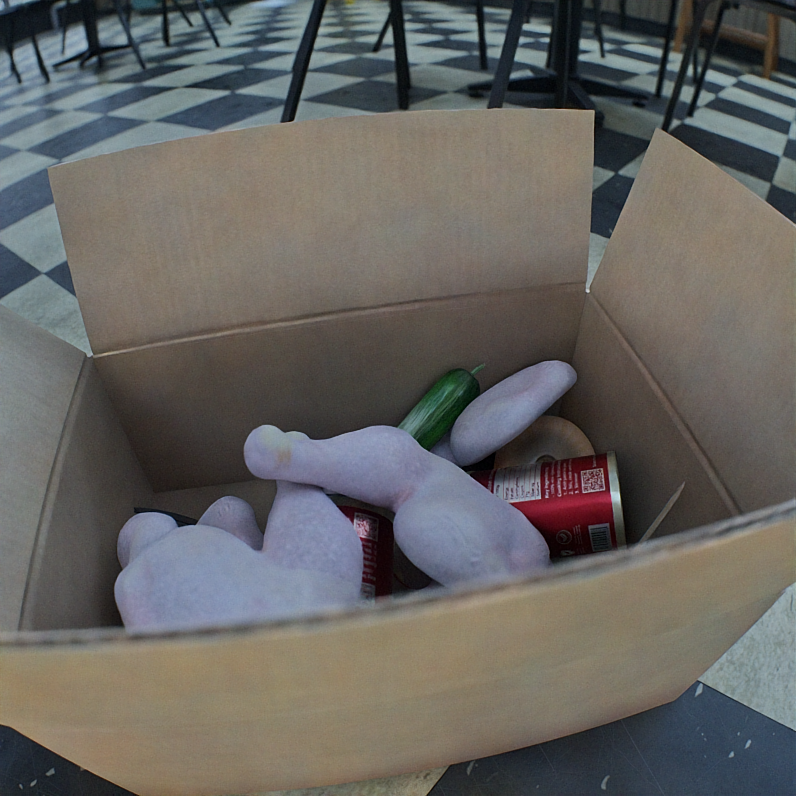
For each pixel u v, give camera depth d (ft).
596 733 1.209
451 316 1.485
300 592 0.919
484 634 0.487
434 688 0.717
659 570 0.443
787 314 0.874
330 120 1.183
